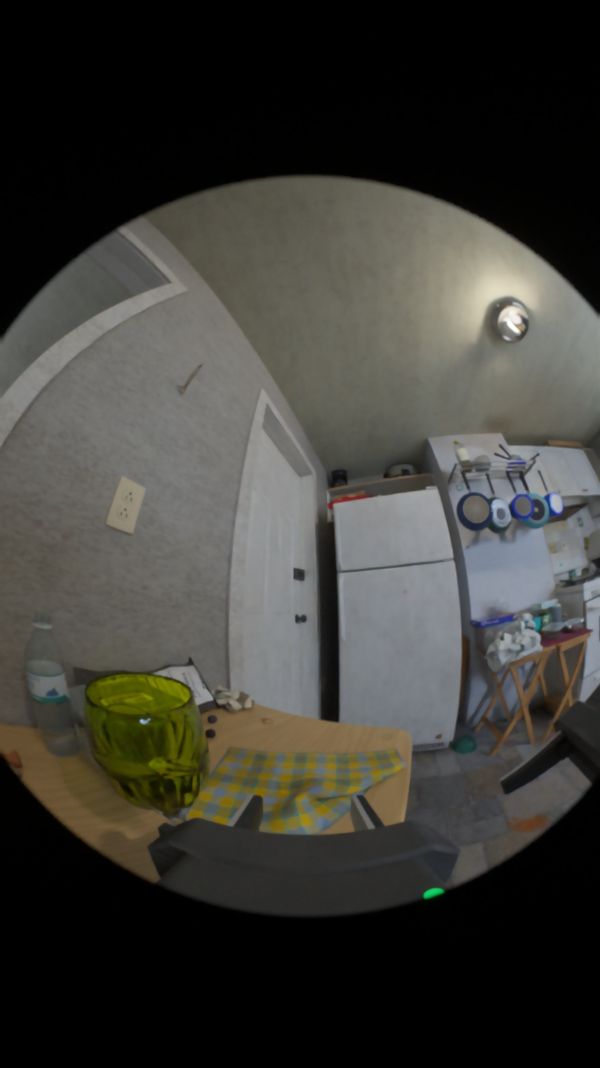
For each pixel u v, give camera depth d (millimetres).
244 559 688
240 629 612
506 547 1091
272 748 238
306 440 1615
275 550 1130
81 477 223
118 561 302
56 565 177
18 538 107
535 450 1105
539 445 1191
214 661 499
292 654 1152
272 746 244
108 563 281
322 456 1900
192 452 511
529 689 521
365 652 1044
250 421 820
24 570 116
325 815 98
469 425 1297
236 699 400
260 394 889
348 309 624
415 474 1746
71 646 174
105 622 253
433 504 1120
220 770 163
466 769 462
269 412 1012
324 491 1962
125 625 292
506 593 1018
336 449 1801
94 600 241
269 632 959
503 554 1091
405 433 1539
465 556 1212
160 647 357
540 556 944
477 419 1209
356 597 1152
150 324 265
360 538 1239
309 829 77
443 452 1455
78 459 211
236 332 687
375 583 1134
